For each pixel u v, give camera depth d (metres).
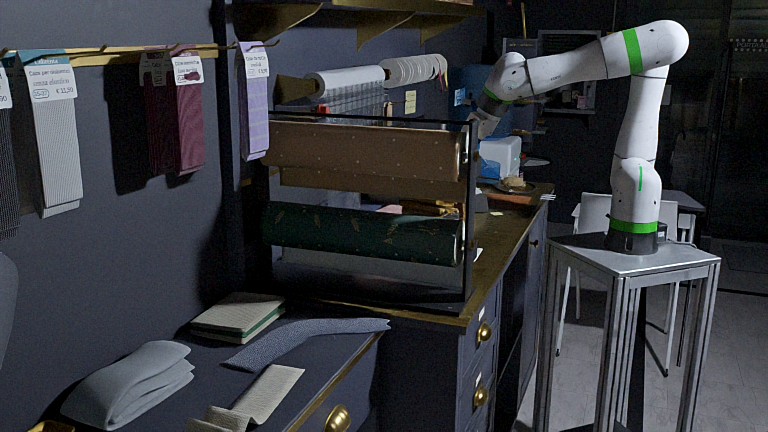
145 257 1.363
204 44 1.460
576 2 5.242
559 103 5.277
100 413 1.122
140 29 1.283
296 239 1.689
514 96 1.988
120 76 1.247
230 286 1.665
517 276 2.509
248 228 1.763
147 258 1.369
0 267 1.046
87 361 1.241
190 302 1.521
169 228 1.425
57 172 0.996
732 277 4.465
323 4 1.620
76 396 1.160
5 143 0.852
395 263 1.722
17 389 1.099
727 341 3.539
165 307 1.439
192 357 1.390
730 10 4.965
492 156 3.283
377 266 1.742
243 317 1.489
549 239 2.127
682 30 1.831
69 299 1.185
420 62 2.522
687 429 2.098
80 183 1.042
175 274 1.460
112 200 1.260
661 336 3.594
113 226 1.269
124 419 1.160
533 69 1.943
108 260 1.266
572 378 3.155
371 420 1.627
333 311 1.642
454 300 1.610
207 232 1.555
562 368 3.249
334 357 1.396
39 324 1.129
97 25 1.181
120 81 1.248
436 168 1.517
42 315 1.133
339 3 1.499
